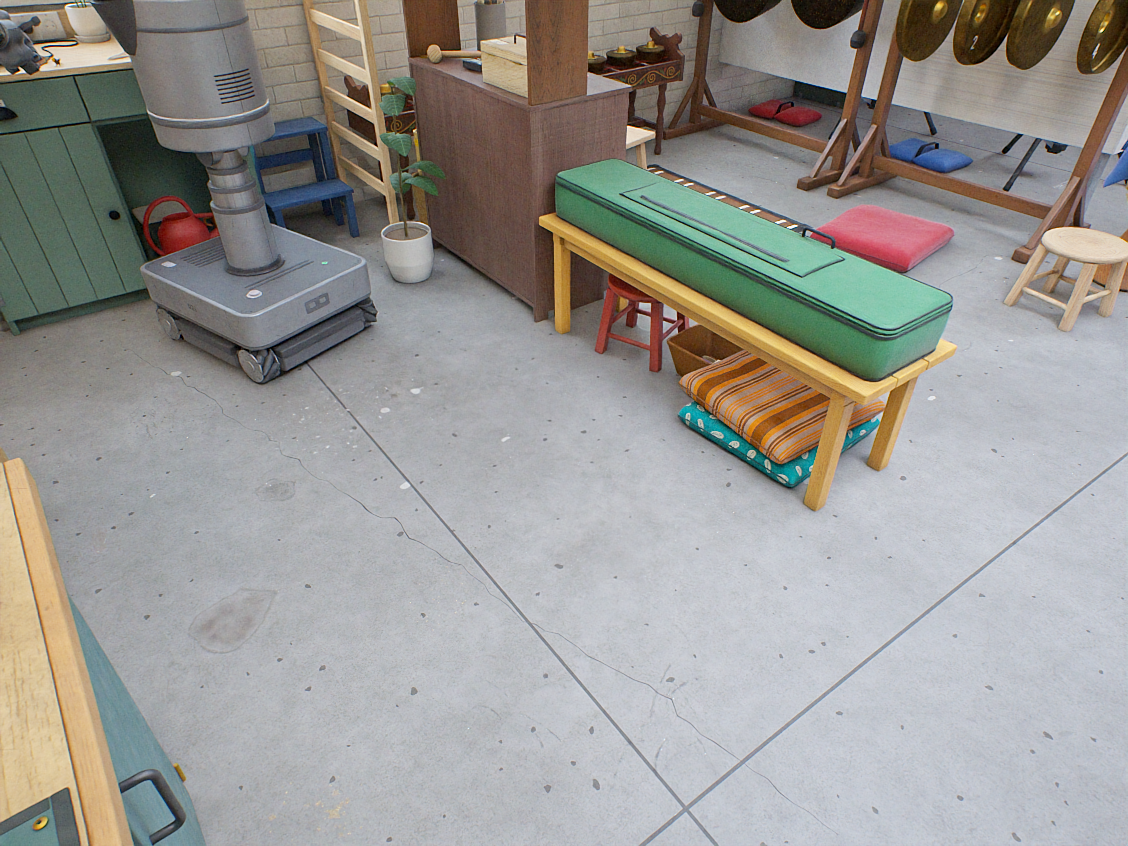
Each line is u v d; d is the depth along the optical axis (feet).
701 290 7.158
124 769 2.897
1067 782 4.954
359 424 7.976
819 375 6.165
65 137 8.680
